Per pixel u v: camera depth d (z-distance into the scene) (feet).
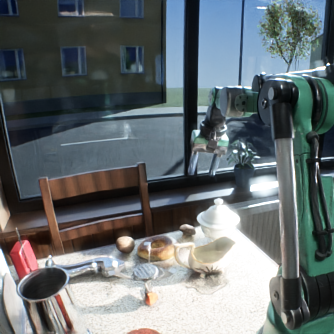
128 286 1.922
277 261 5.528
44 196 2.826
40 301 1.126
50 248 3.736
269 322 1.027
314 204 0.871
